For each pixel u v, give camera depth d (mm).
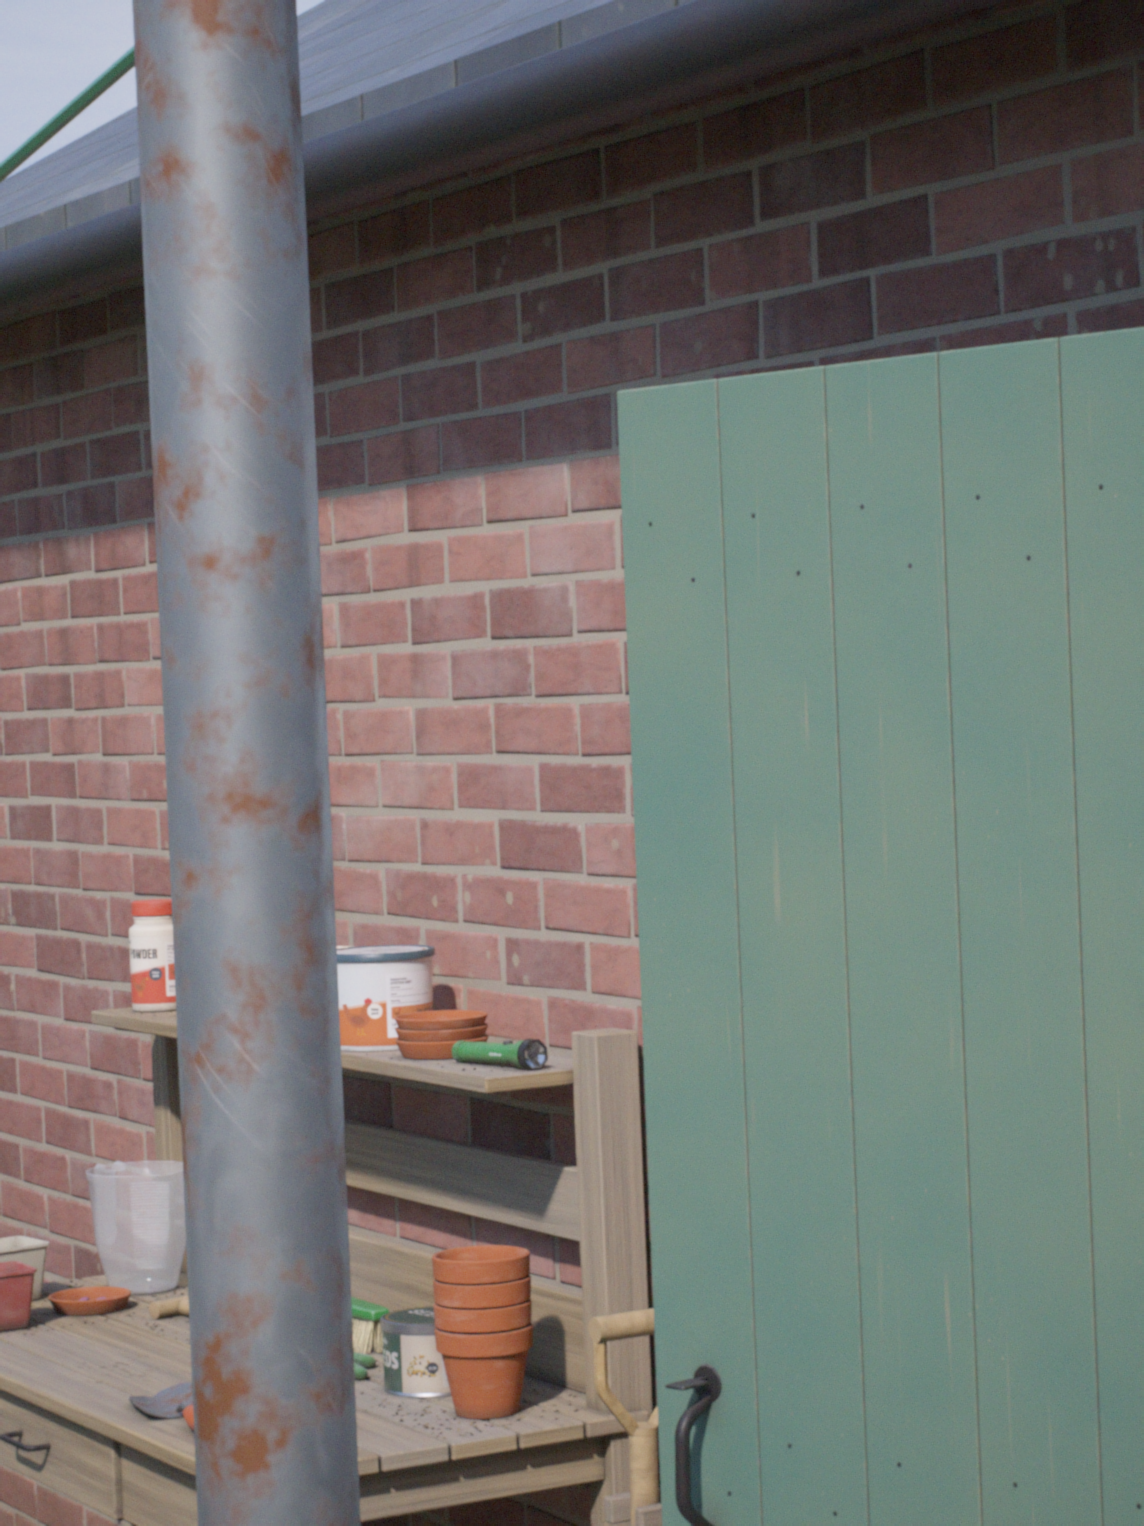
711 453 3504
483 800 4580
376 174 4138
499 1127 4579
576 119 3749
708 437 3506
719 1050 3534
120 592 5622
